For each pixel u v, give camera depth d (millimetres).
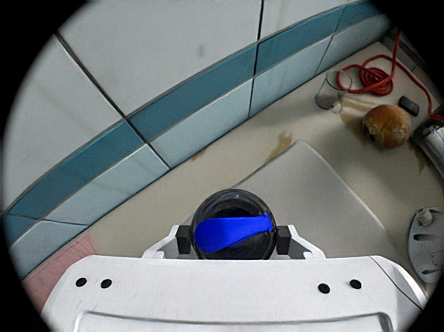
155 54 188
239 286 99
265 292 95
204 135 384
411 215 366
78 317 80
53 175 224
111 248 363
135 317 84
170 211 379
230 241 129
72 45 132
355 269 105
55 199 259
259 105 423
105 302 89
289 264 112
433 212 353
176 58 207
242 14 206
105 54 157
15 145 159
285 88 430
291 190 384
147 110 244
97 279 101
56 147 198
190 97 273
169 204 383
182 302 91
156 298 92
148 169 359
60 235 340
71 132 197
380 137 380
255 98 388
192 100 281
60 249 364
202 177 396
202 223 132
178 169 402
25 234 266
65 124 185
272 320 82
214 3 177
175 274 106
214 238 128
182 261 115
